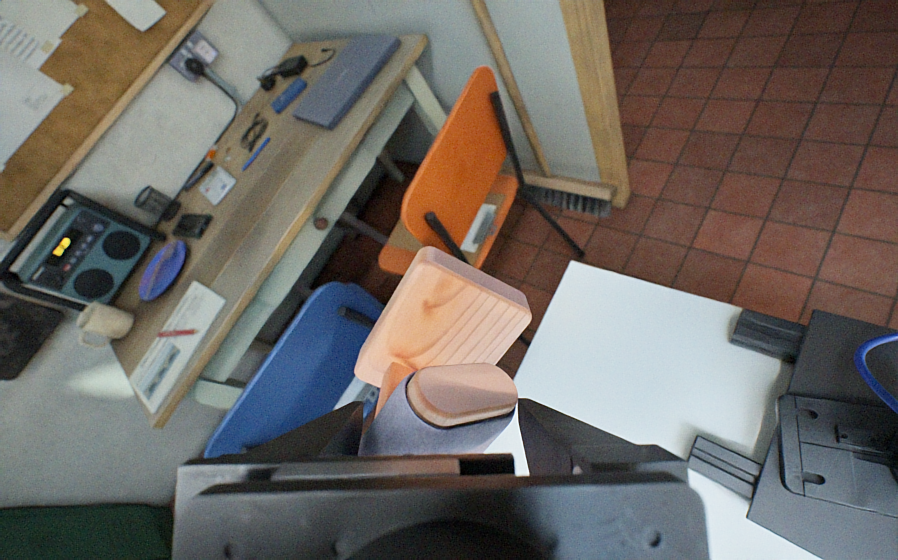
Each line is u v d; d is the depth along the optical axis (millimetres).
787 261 1091
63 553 1302
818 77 1276
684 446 372
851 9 1325
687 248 1230
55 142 1161
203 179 1340
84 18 1126
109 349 1438
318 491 75
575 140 1196
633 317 445
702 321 411
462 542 67
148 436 1639
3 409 1273
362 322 757
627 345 435
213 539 73
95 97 1193
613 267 1313
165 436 1692
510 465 91
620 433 401
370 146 1134
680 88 1500
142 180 1354
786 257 1097
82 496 1525
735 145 1304
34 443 1361
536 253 1474
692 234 1242
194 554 72
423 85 1191
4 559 1188
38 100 1108
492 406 167
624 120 1555
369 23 1218
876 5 1292
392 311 227
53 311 1233
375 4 1128
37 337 1225
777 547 316
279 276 1025
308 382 743
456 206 807
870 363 312
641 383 412
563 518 75
